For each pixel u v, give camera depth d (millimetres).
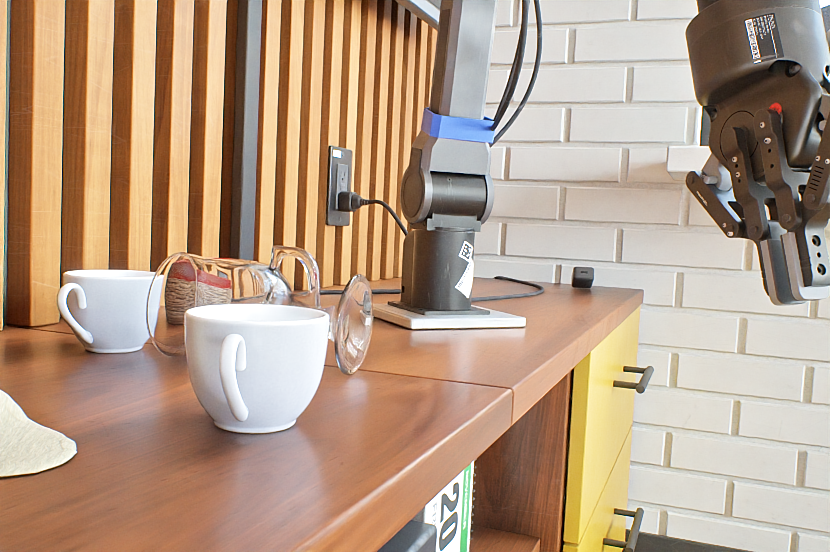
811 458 1354
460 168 796
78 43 691
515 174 1521
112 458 323
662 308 1442
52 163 660
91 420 378
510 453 875
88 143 696
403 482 323
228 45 906
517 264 1529
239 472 313
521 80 1508
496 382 516
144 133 763
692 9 1393
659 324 1437
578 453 859
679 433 1438
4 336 602
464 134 785
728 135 457
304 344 362
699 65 455
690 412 1425
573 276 1330
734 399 1404
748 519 1398
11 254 654
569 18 1472
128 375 484
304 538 252
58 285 675
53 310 672
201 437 359
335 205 1144
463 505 785
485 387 498
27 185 644
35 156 643
